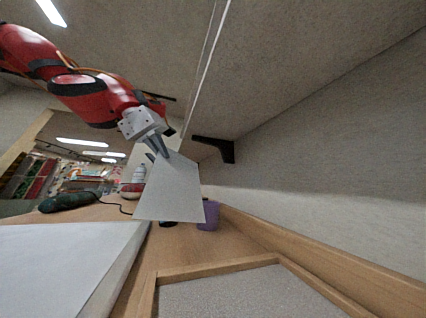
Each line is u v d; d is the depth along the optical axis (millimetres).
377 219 128
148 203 162
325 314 113
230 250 214
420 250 104
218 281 145
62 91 239
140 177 1165
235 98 239
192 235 268
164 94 1528
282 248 196
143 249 206
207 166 764
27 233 210
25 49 280
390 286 103
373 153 139
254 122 327
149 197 169
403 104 127
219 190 519
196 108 277
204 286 136
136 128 262
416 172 113
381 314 104
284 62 166
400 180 120
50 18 809
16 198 1631
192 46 975
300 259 169
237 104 257
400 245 113
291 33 134
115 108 270
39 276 121
